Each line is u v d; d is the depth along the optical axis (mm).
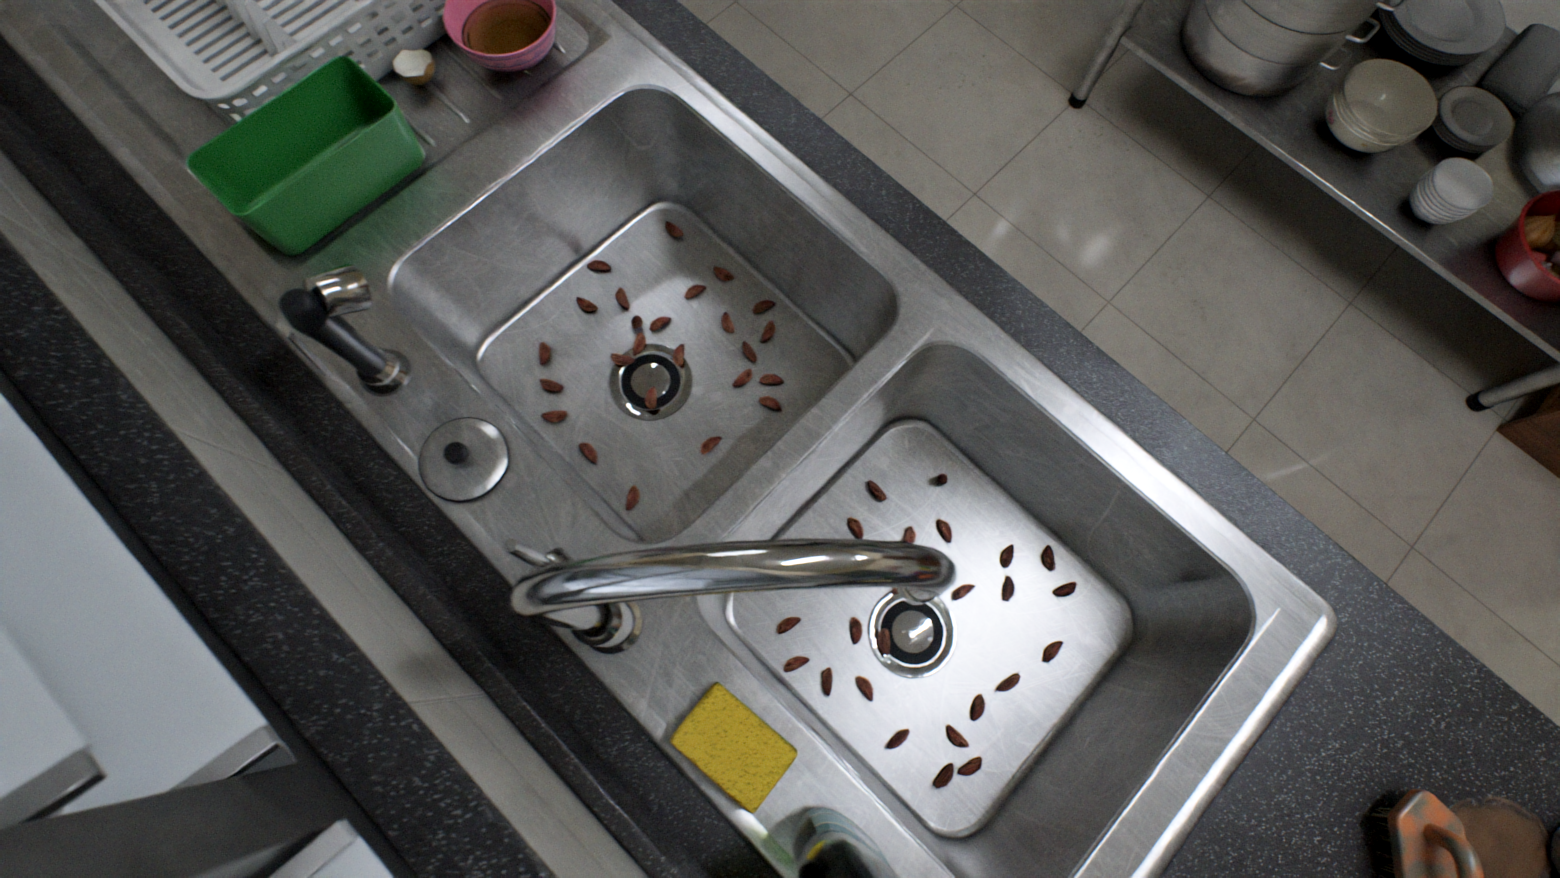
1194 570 760
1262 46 1524
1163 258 1799
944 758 847
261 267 769
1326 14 1428
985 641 885
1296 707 684
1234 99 1646
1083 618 897
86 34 850
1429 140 1633
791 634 879
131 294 692
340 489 654
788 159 827
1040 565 913
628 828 573
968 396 842
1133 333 1739
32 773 266
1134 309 1757
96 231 700
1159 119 1916
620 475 926
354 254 777
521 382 956
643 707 660
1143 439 753
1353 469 1663
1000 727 858
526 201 857
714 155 879
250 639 430
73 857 252
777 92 857
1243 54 1559
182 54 833
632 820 576
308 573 504
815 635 880
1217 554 720
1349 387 1720
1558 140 1576
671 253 1017
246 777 354
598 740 654
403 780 412
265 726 377
